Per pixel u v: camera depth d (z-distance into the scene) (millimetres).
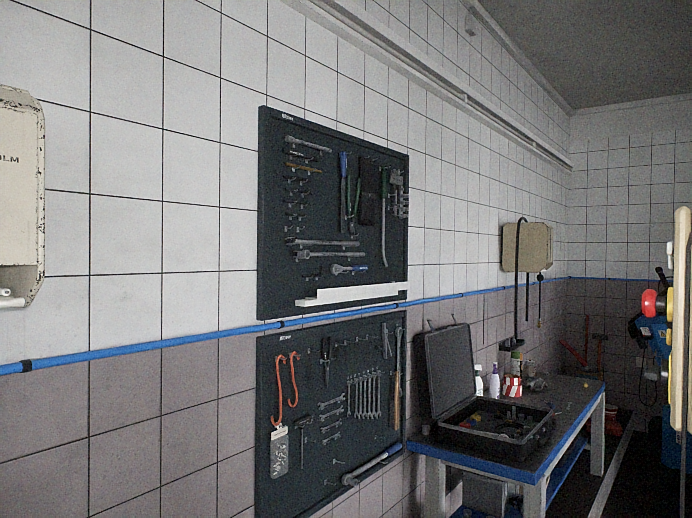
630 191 5172
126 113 1273
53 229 1135
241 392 1613
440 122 2795
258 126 1644
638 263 5133
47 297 1127
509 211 3831
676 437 4179
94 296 1215
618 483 3953
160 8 1347
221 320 1540
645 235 5095
